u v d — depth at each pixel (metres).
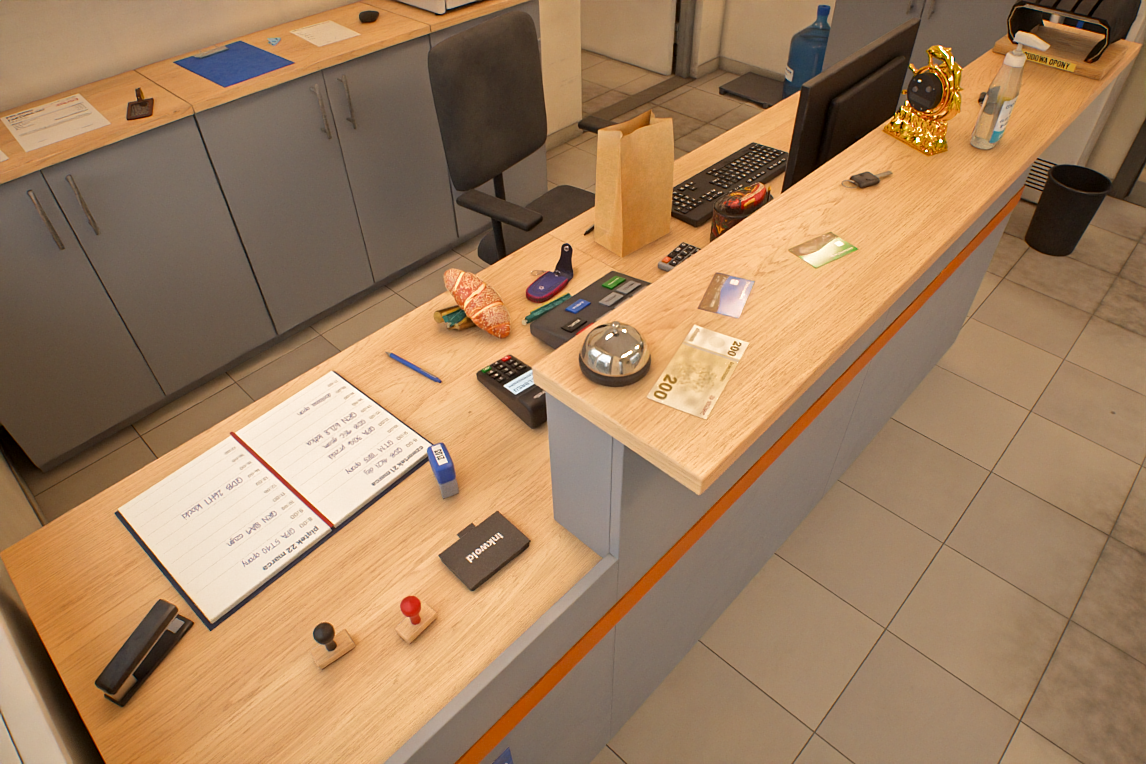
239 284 2.257
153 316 2.098
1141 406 2.258
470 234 3.001
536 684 1.002
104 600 1.003
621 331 0.821
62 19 1.907
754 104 3.945
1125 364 2.401
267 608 0.993
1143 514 1.960
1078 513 1.969
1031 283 2.737
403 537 1.075
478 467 1.170
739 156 1.890
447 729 0.861
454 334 1.411
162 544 1.057
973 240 1.782
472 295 1.361
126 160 1.843
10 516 1.562
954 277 1.844
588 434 0.885
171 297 2.111
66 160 1.740
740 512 1.372
